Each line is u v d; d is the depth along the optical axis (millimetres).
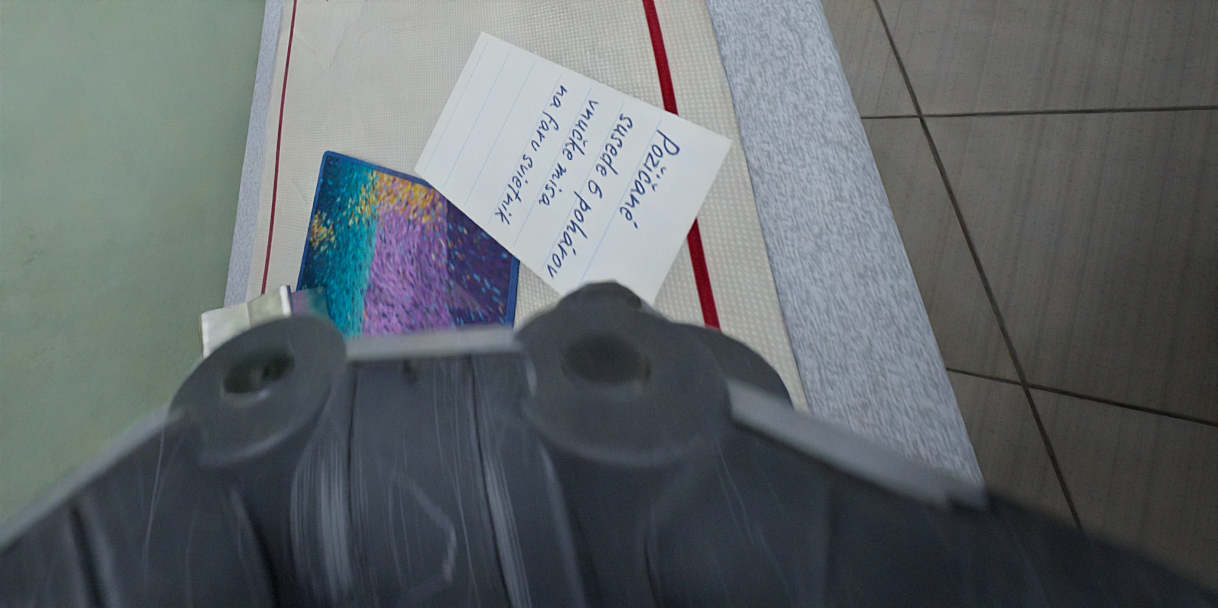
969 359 603
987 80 660
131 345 367
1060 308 570
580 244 193
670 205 177
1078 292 565
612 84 206
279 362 58
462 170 241
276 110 377
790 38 170
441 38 281
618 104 201
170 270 400
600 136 202
